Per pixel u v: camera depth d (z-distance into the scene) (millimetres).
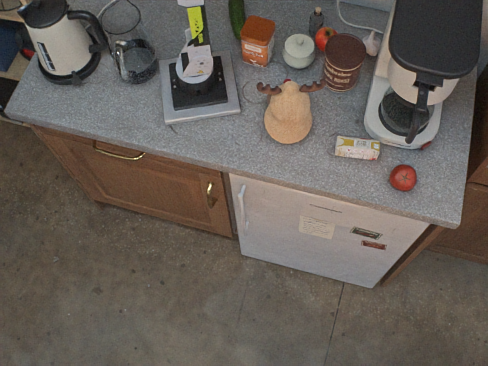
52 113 1397
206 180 1555
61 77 1415
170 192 1754
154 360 1999
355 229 1484
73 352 2019
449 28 1051
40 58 1372
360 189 1275
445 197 1258
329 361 1973
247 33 1333
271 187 1381
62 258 2177
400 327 2011
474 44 1033
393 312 2036
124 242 2196
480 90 1569
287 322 2040
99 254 2178
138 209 2053
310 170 1301
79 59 1385
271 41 1369
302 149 1324
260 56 1381
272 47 1405
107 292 2113
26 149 2393
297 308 2060
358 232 1500
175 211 1935
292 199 1415
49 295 2114
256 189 1423
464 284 2066
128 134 1361
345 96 1381
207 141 1344
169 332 2041
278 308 2063
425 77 1017
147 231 2212
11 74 1959
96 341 2034
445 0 1082
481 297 2040
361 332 2011
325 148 1323
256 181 1377
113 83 1427
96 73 1443
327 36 1390
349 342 1998
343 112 1362
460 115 1347
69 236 2215
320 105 1373
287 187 1324
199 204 1791
